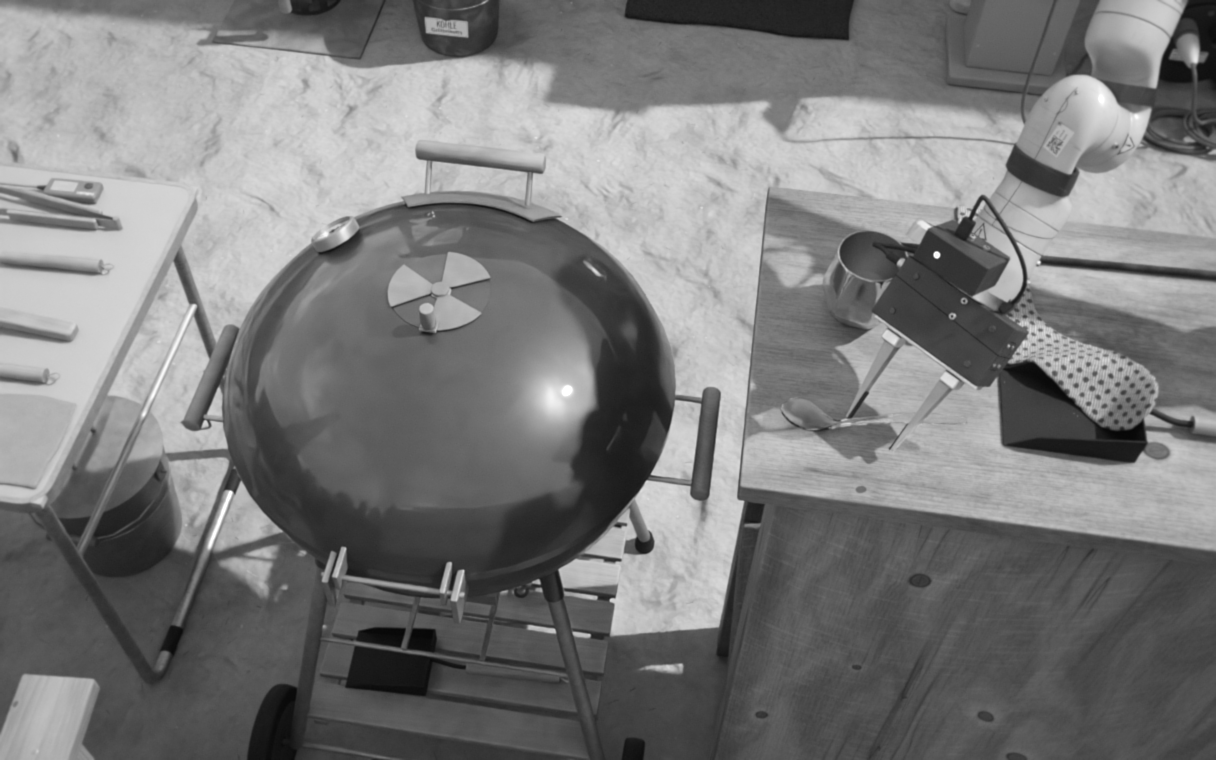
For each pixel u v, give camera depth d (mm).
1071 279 1402
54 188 1942
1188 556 1204
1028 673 1474
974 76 3184
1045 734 1593
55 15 3341
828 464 1244
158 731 2135
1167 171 3027
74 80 3177
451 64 3239
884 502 1218
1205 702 1463
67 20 3330
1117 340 1348
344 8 3363
